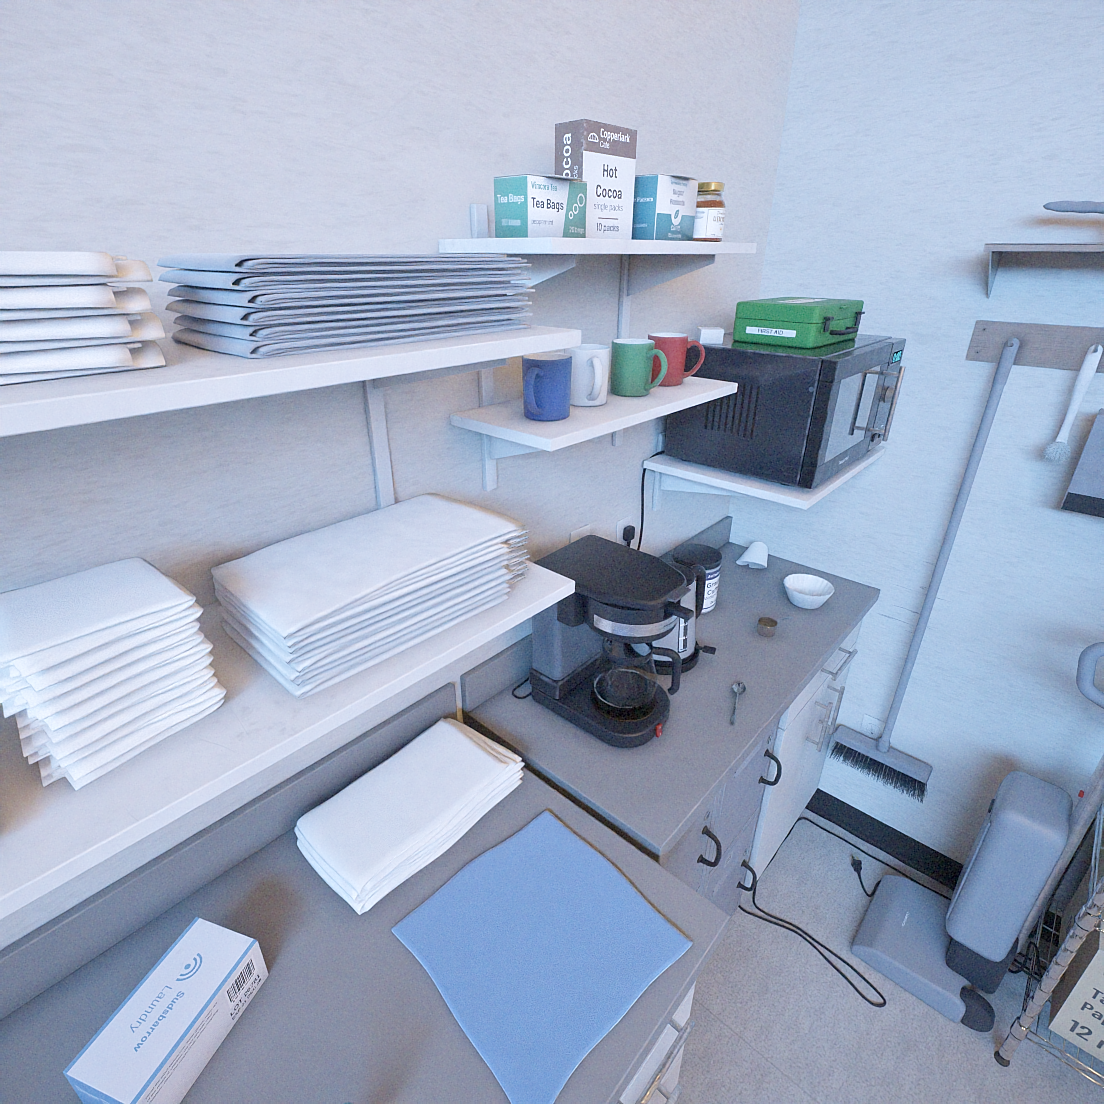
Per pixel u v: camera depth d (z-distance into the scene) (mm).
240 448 796
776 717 1300
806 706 1603
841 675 1837
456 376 1023
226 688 655
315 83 735
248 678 670
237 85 678
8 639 502
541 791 1097
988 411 1413
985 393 1454
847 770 2032
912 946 1665
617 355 1113
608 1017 768
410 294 612
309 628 626
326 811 991
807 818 2129
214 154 681
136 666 550
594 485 1411
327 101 751
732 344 1356
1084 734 1541
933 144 1373
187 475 759
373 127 801
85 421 396
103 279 434
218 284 508
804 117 1523
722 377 1338
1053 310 1326
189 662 580
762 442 1324
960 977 1587
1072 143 1228
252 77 686
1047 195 1276
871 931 1721
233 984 752
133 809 513
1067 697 1540
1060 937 1597
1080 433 1361
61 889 794
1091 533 1404
